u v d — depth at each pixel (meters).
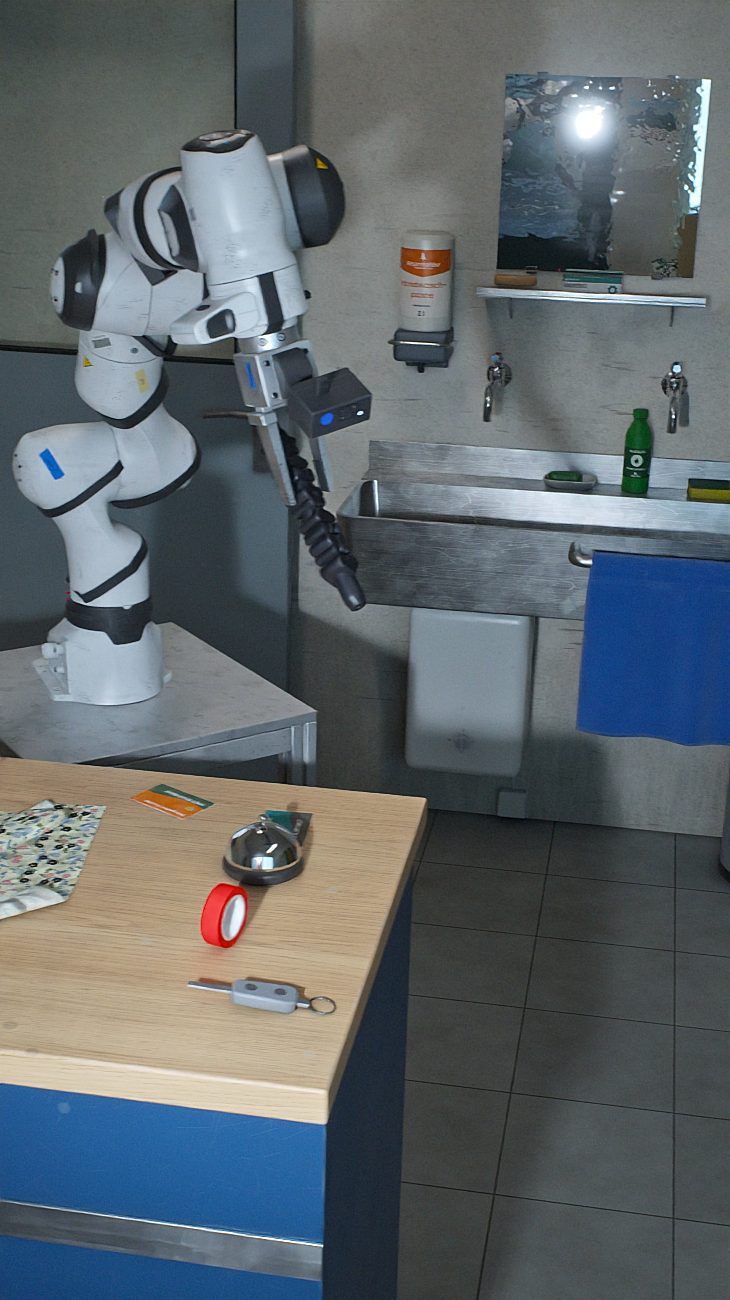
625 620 3.450
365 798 1.941
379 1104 1.823
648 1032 3.317
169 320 2.018
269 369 1.599
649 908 3.802
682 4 3.553
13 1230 1.558
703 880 3.939
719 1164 2.926
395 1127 1.991
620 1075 3.174
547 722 4.142
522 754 3.967
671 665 3.479
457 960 3.561
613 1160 2.928
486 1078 3.153
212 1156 1.496
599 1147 2.962
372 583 3.630
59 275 1.984
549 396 3.876
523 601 3.585
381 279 3.855
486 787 4.229
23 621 4.047
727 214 3.676
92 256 1.964
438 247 3.685
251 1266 1.524
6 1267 1.580
